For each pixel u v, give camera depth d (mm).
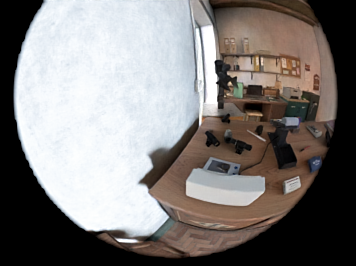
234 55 1852
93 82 158
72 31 91
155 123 339
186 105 554
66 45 90
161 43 335
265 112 1496
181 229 311
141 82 276
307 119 752
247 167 242
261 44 1497
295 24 651
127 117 240
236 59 1720
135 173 250
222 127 548
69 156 95
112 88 200
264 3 847
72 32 92
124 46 212
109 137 192
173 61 415
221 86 598
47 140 56
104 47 167
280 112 1146
